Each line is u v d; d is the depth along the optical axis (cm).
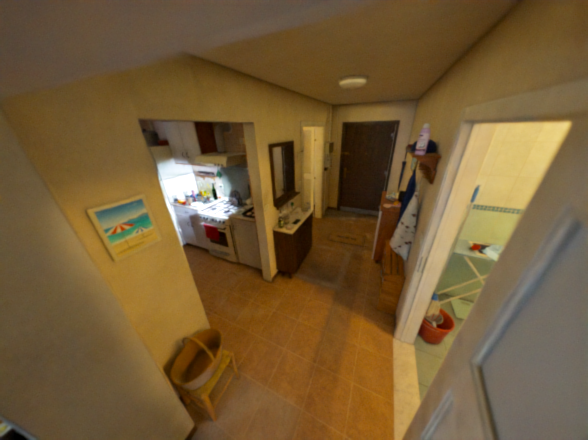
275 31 91.4
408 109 350.7
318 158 396.1
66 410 71.5
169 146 302.2
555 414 26.4
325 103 355.6
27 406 62.7
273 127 210.4
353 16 80.7
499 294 41.9
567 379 25.9
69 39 18.1
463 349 52.3
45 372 65.1
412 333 181.7
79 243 67.5
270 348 187.2
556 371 27.6
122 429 90.9
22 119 67.3
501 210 185.0
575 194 29.1
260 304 234.2
